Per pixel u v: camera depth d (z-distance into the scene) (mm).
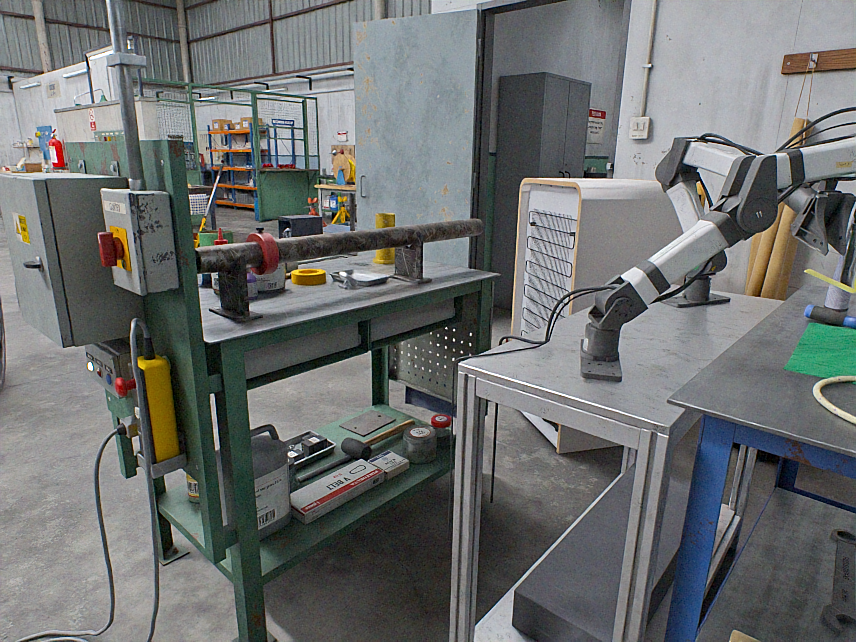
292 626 1436
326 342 1437
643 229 2117
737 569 1311
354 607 1500
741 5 2580
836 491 2075
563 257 2249
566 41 4793
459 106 3665
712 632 1133
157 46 13777
